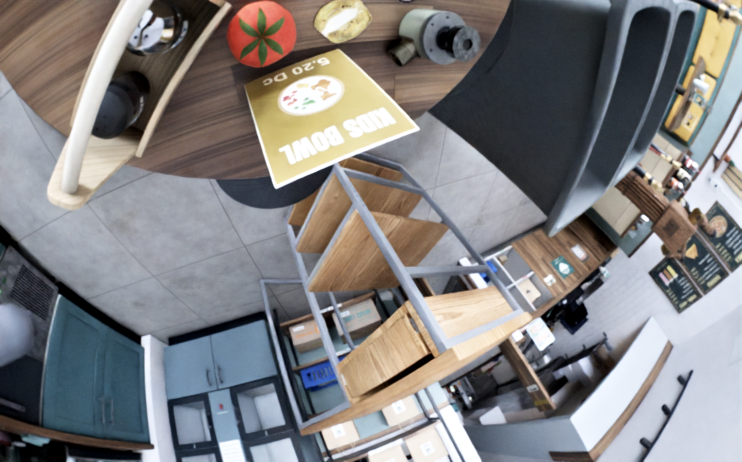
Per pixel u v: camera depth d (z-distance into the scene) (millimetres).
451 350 492
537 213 2691
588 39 204
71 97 142
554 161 391
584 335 3308
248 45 163
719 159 928
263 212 1268
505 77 397
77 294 1073
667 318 1801
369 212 793
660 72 226
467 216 2048
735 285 864
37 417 436
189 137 232
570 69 260
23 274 673
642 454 795
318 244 1196
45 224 736
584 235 2722
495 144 550
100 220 891
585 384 2872
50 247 813
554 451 1783
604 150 443
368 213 785
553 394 3388
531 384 1780
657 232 1390
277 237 1428
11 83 91
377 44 234
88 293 1111
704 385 706
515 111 424
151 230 1059
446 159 1479
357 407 716
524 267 2608
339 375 810
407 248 1079
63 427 546
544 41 272
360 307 2019
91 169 129
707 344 1012
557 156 377
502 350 2135
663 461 546
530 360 4818
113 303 1254
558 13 220
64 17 92
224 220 1206
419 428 1418
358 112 176
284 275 1698
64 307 901
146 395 1302
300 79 207
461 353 489
